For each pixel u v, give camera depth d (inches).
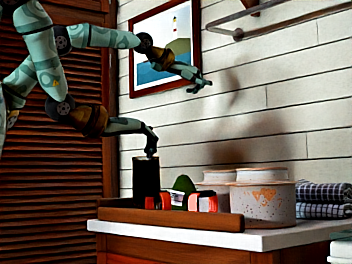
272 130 55.35
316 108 51.02
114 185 77.64
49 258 69.48
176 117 68.16
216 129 62.13
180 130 67.40
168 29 69.50
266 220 34.55
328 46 50.14
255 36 57.91
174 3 68.19
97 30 50.12
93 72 76.58
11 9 34.07
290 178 53.23
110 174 76.46
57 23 73.13
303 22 52.85
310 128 51.50
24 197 68.33
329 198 39.70
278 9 55.23
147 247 41.05
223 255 34.38
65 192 71.78
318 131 50.76
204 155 63.63
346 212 40.00
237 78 59.70
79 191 73.19
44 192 69.90
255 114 57.34
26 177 68.54
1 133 42.02
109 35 50.56
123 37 51.10
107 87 77.42
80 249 72.36
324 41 50.53
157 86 70.41
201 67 64.44
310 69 51.74
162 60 52.82
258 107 57.05
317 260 33.81
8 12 34.33
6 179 66.66
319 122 50.68
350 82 48.11
